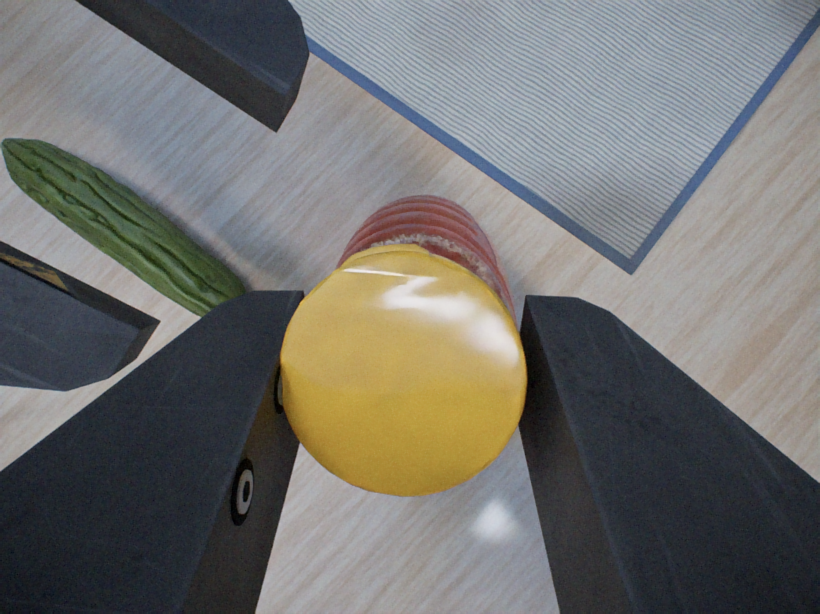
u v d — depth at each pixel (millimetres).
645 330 271
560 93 292
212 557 56
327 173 298
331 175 298
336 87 306
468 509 264
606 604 56
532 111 292
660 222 276
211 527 56
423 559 262
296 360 82
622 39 294
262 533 75
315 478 273
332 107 305
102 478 62
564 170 285
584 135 287
